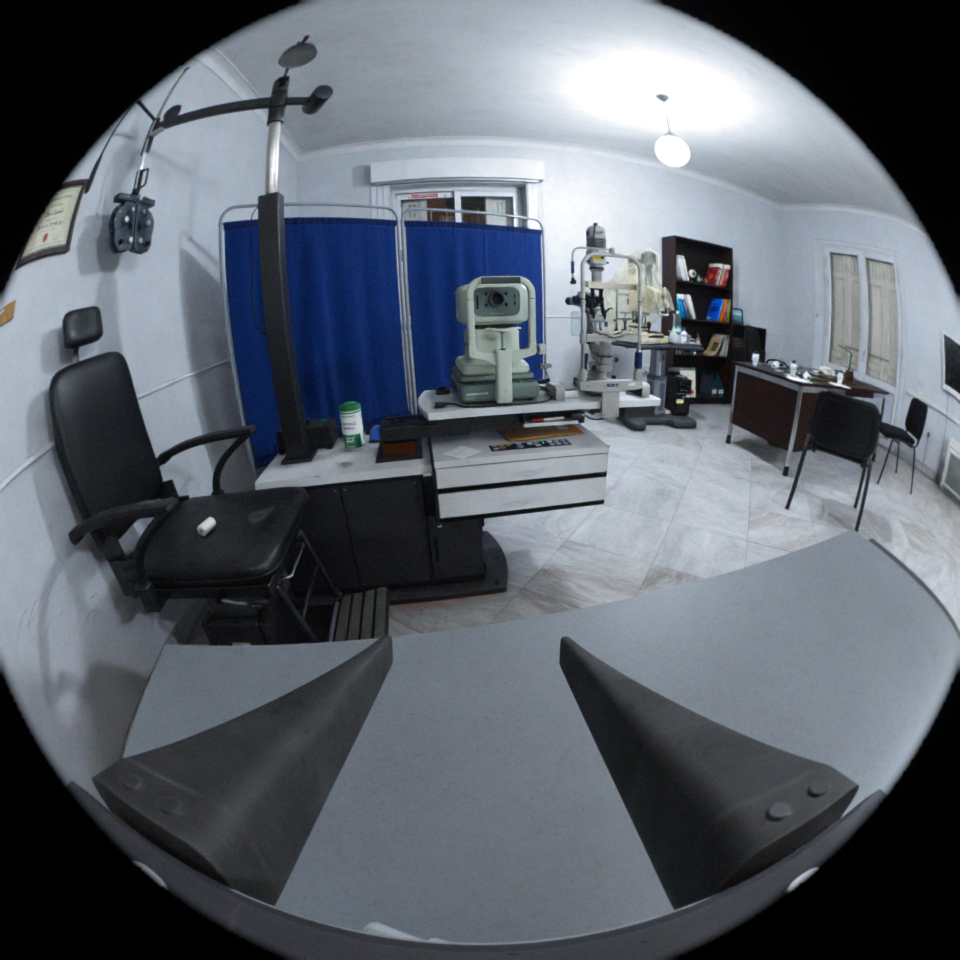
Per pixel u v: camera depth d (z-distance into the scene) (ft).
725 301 13.644
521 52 5.191
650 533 6.855
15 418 1.709
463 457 4.830
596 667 0.373
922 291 6.080
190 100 2.923
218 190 5.490
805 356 14.452
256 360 6.117
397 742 1.199
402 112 8.332
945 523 5.388
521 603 5.452
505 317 4.715
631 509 7.678
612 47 4.386
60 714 1.606
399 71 5.872
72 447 2.401
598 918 0.569
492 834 0.888
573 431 5.532
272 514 3.716
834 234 10.212
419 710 1.327
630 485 8.649
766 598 1.685
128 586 2.940
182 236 4.641
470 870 0.775
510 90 7.274
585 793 0.991
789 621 1.510
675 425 12.276
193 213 4.801
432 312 8.455
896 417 9.662
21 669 1.193
